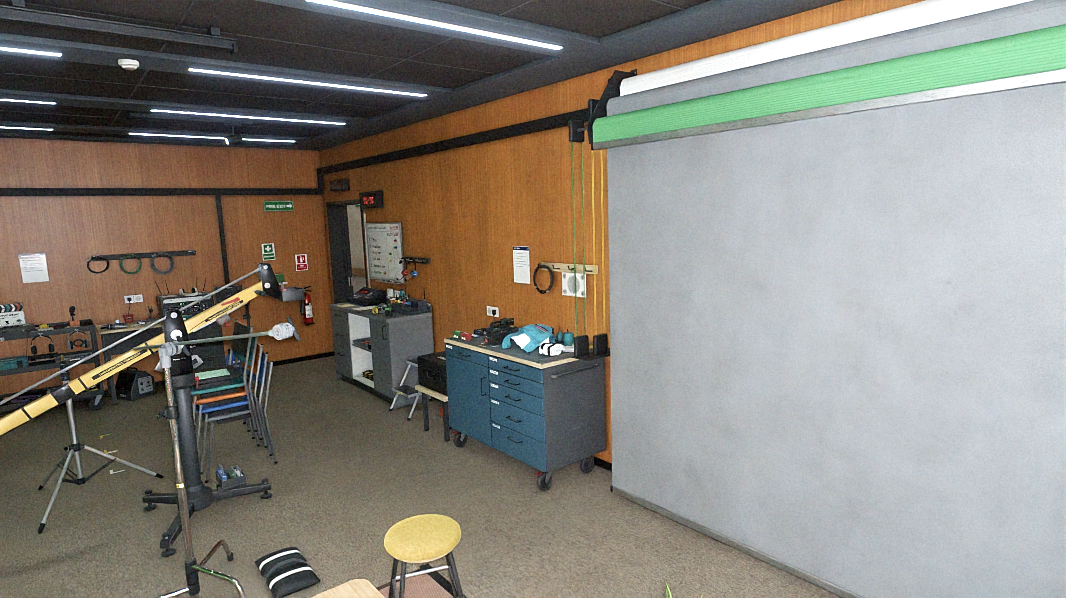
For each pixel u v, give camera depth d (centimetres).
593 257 381.1
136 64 336.9
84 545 354.2
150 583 314.3
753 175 289.6
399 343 586.0
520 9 281.5
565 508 379.7
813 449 282.4
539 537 346.6
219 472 389.1
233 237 738.2
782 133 276.1
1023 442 219.7
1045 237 208.1
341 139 691.4
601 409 424.0
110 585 313.7
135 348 291.6
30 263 618.7
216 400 438.5
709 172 308.2
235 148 730.6
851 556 274.3
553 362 390.1
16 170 605.7
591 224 418.7
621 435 379.9
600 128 346.8
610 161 359.9
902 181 240.3
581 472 431.6
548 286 462.6
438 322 601.7
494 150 495.7
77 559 339.4
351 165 705.6
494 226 508.3
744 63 299.2
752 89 273.5
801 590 291.2
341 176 747.3
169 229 694.5
